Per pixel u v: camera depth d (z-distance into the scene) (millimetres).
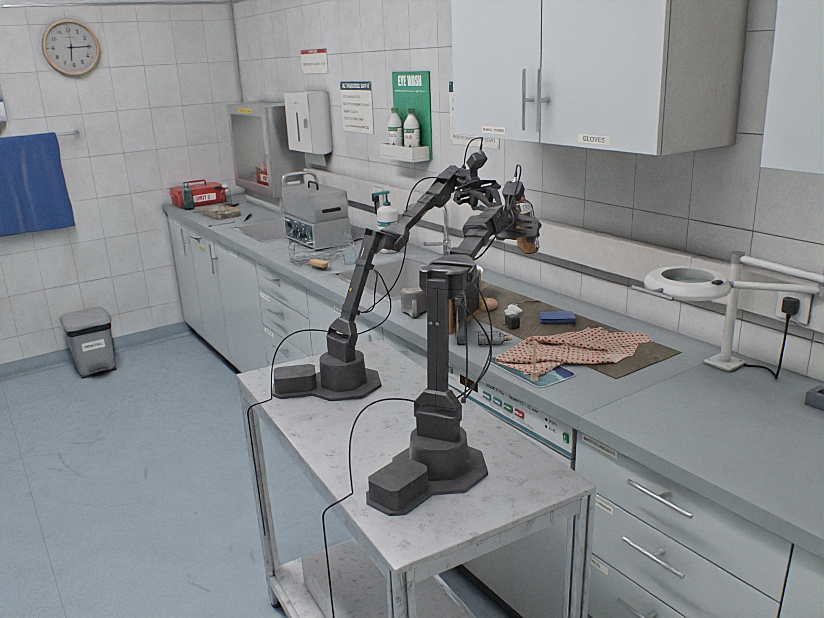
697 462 1447
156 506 2909
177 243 4436
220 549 2634
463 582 2420
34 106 3908
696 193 1953
